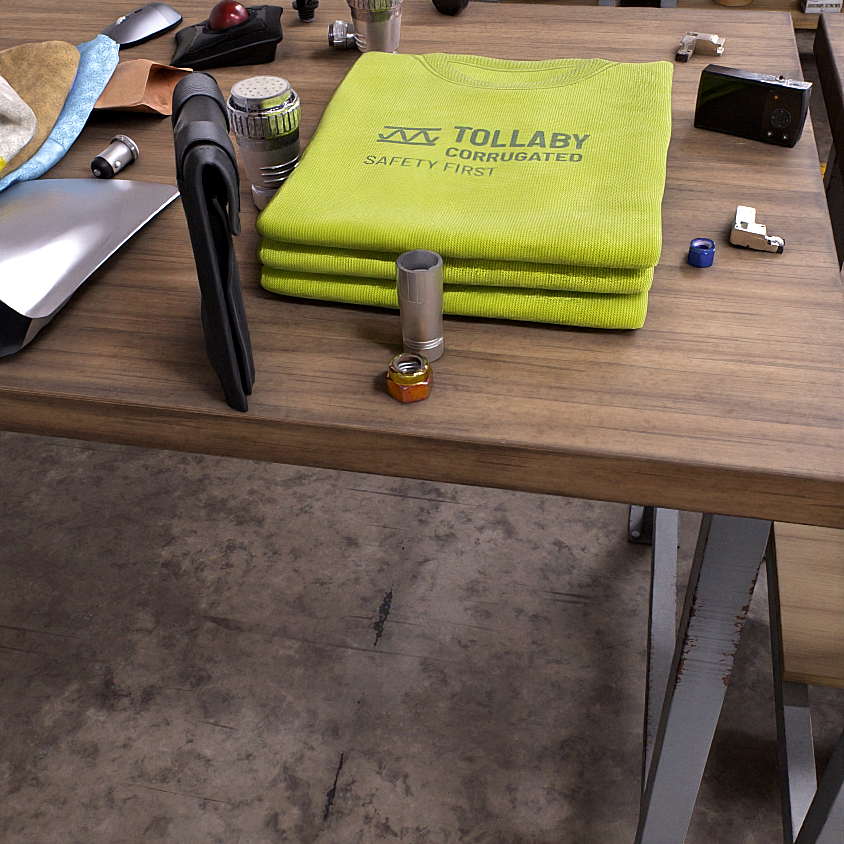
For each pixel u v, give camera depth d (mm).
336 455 637
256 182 799
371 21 975
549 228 662
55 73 887
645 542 1589
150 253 781
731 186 825
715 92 880
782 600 1227
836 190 1172
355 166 751
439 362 662
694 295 709
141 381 659
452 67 898
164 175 879
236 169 541
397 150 768
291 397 641
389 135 788
